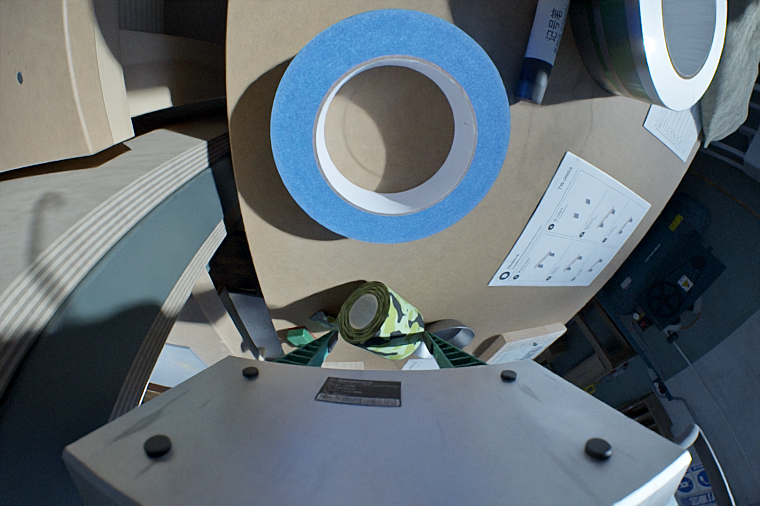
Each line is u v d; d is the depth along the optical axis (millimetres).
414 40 70
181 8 284
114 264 56
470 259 194
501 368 77
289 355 119
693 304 799
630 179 156
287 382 65
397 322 163
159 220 82
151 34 73
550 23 69
